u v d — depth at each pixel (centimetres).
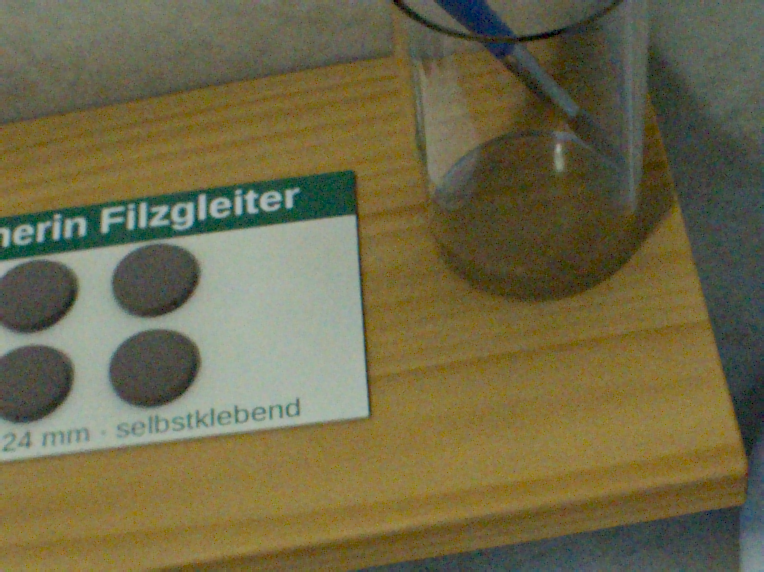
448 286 54.3
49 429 51.7
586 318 53.5
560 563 84.3
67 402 52.2
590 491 50.3
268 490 50.6
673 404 51.8
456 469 50.8
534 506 50.2
